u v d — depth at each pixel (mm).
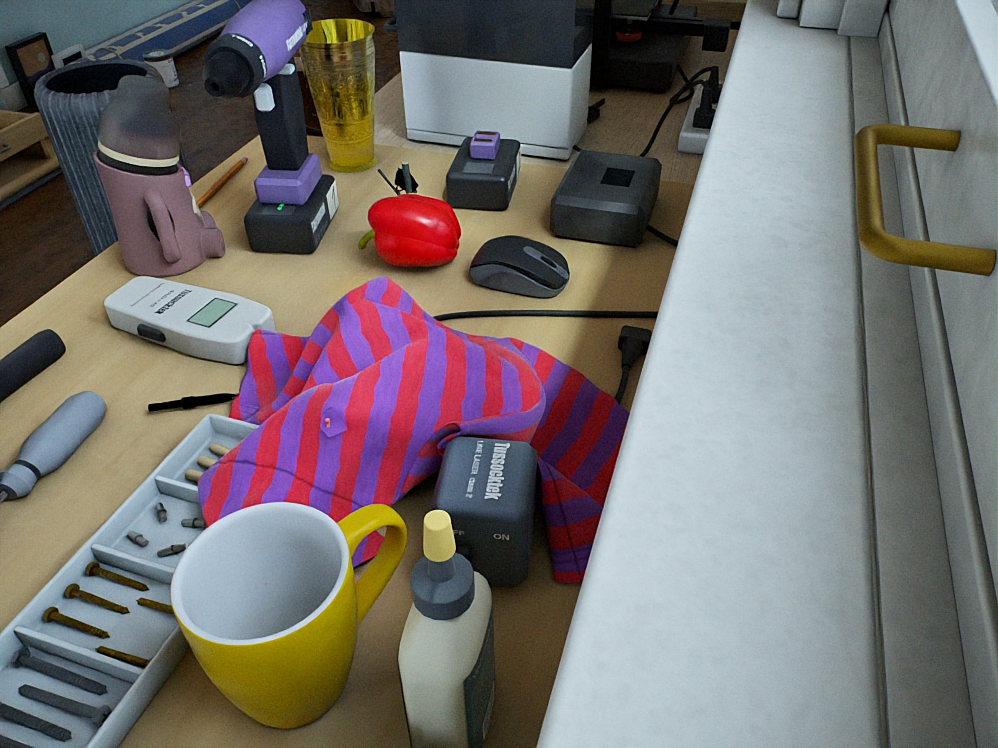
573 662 224
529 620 511
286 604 488
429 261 802
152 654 491
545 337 741
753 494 271
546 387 664
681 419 299
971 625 222
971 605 224
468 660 380
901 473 277
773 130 502
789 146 483
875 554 254
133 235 795
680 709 213
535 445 625
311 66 924
